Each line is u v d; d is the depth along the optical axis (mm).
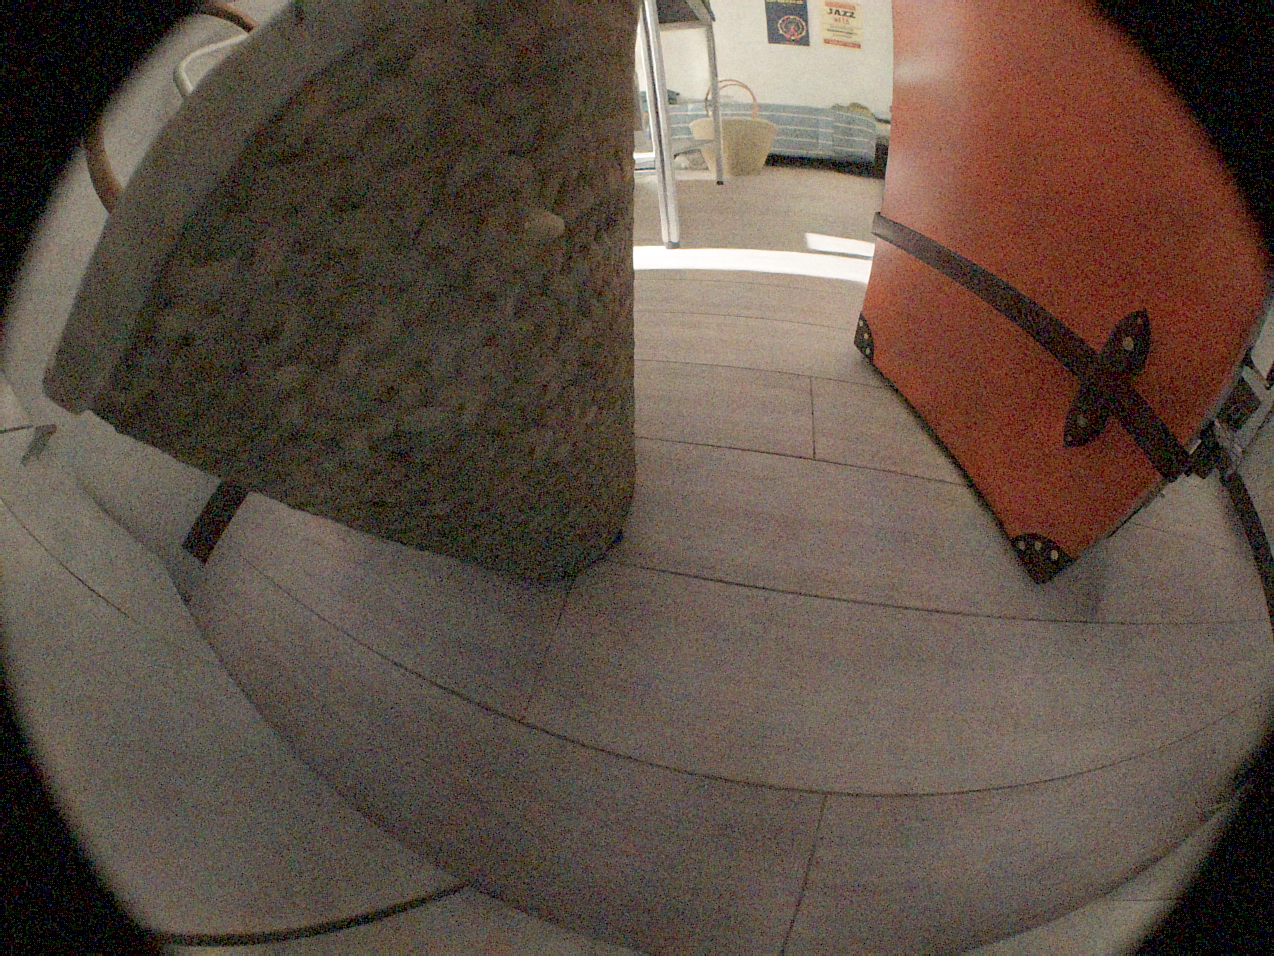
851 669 245
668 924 150
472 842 190
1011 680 207
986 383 262
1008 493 261
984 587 260
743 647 268
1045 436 208
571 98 62
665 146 597
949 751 190
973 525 298
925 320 317
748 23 1727
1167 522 227
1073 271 134
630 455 283
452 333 79
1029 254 167
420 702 258
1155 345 87
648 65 450
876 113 1567
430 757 230
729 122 1379
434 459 104
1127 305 99
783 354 484
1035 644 217
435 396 87
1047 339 179
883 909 129
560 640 286
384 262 54
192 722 92
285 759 142
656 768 222
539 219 78
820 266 689
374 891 78
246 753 113
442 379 85
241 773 92
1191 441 93
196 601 331
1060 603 230
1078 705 170
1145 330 91
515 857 184
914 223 275
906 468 348
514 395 110
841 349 485
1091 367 146
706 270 693
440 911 88
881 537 306
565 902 163
